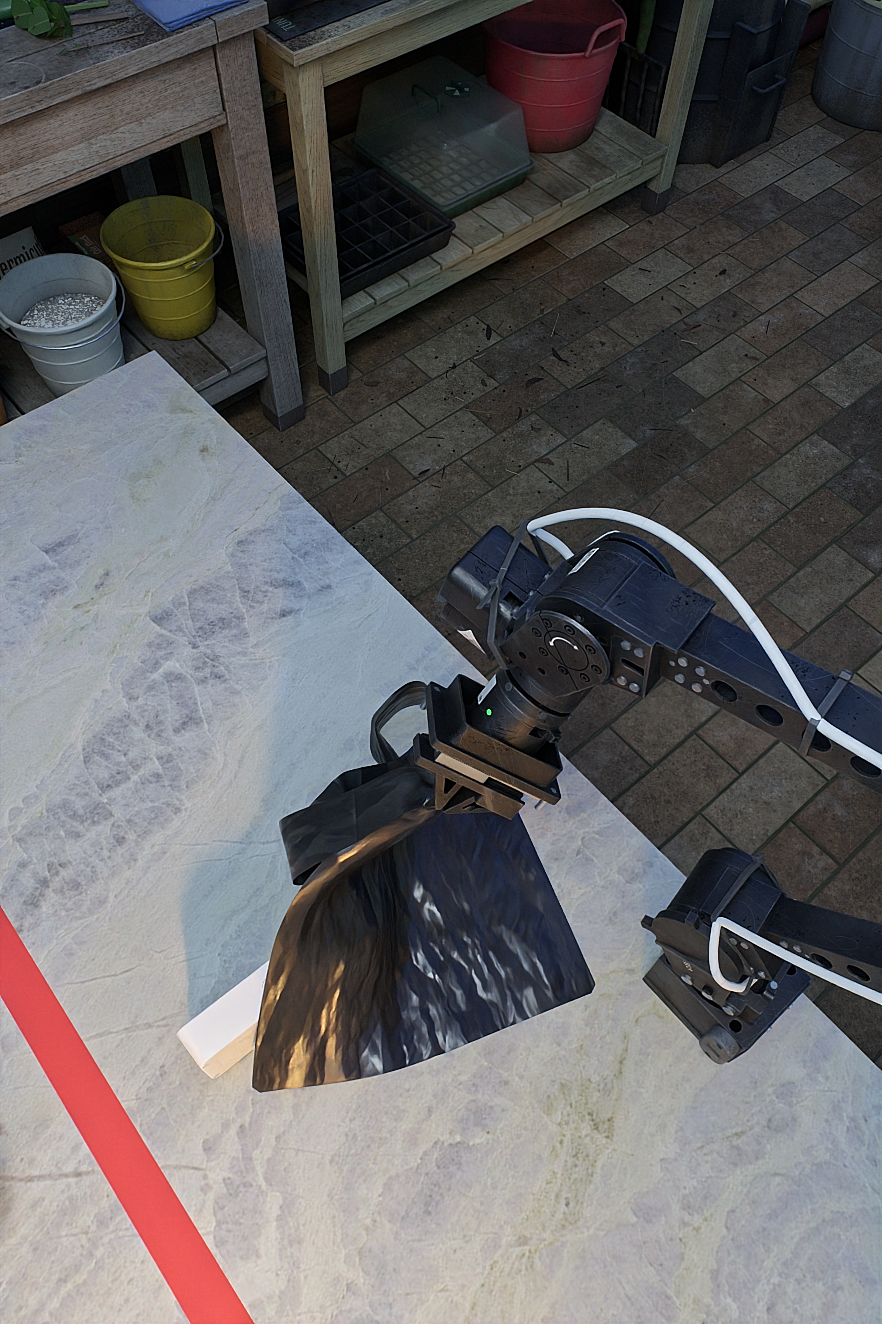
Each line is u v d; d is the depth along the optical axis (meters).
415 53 2.554
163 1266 0.750
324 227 1.933
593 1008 0.859
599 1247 0.764
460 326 2.435
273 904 0.901
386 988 0.851
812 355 2.409
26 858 0.919
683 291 2.527
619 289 2.525
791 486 2.179
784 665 0.495
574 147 2.498
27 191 1.475
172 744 0.985
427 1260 0.757
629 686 0.562
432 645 1.055
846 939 0.659
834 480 2.192
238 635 1.056
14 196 1.467
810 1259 0.763
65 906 0.896
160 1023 0.844
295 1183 0.782
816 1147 0.805
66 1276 0.746
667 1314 0.742
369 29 1.679
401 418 2.262
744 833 1.742
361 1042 0.829
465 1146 0.799
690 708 1.873
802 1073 0.835
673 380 2.350
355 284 2.152
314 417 2.256
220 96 1.581
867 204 2.750
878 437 2.267
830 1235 0.772
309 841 0.766
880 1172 0.797
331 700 1.016
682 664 0.539
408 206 2.293
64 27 1.426
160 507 1.147
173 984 0.861
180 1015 0.848
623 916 0.903
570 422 2.268
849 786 1.794
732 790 1.785
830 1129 0.813
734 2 2.505
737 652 0.530
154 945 0.879
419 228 2.226
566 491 2.159
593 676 0.559
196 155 2.215
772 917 0.704
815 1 3.035
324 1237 0.763
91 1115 0.805
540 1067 0.833
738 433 2.263
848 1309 0.747
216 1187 0.779
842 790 1.790
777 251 2.623
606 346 2.408
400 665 1.041
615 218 2.683
